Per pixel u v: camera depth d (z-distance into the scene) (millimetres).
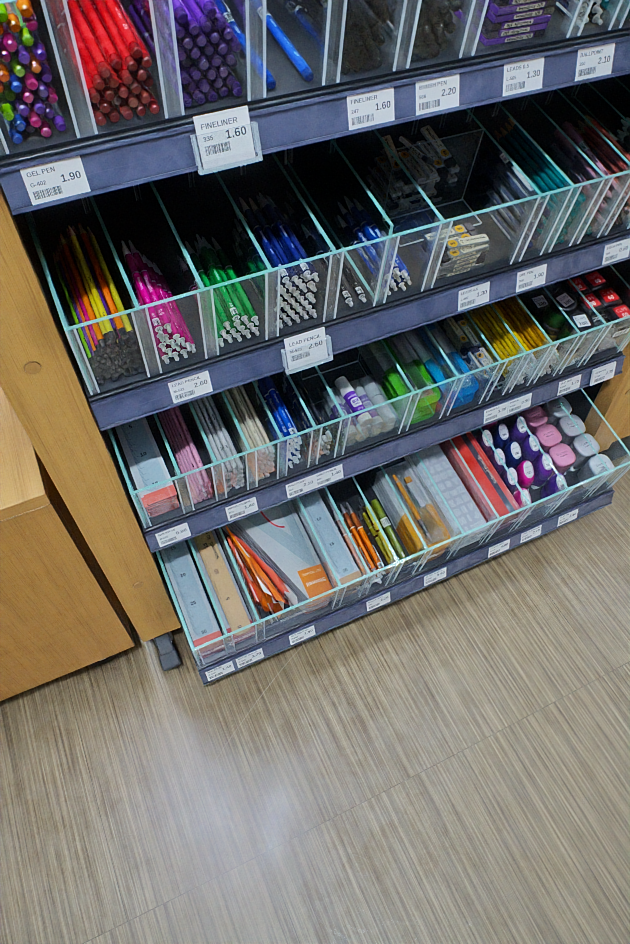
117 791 1094
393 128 962
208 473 953
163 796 1090
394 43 593
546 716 1166
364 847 1043
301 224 828
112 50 482
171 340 703
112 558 917
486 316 1069
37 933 972
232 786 1099
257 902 998
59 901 998
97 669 1221
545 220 840
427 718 1165
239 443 973
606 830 1054
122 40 489
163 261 790
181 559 1070
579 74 639
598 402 1268
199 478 896
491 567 1347
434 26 565
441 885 1010
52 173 502
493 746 1136
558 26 629
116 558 921
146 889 1008
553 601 1300
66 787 1098
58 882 1013
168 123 522
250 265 763
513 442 1209
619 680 1204
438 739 1144
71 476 763
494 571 1342
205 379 733
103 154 510
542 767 1114
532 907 991
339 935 972
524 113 981
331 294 783
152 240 805
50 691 1196
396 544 1122
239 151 546
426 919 983
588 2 620
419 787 1097
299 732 1152
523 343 1021
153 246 800
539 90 630
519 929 974
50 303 734
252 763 1121
